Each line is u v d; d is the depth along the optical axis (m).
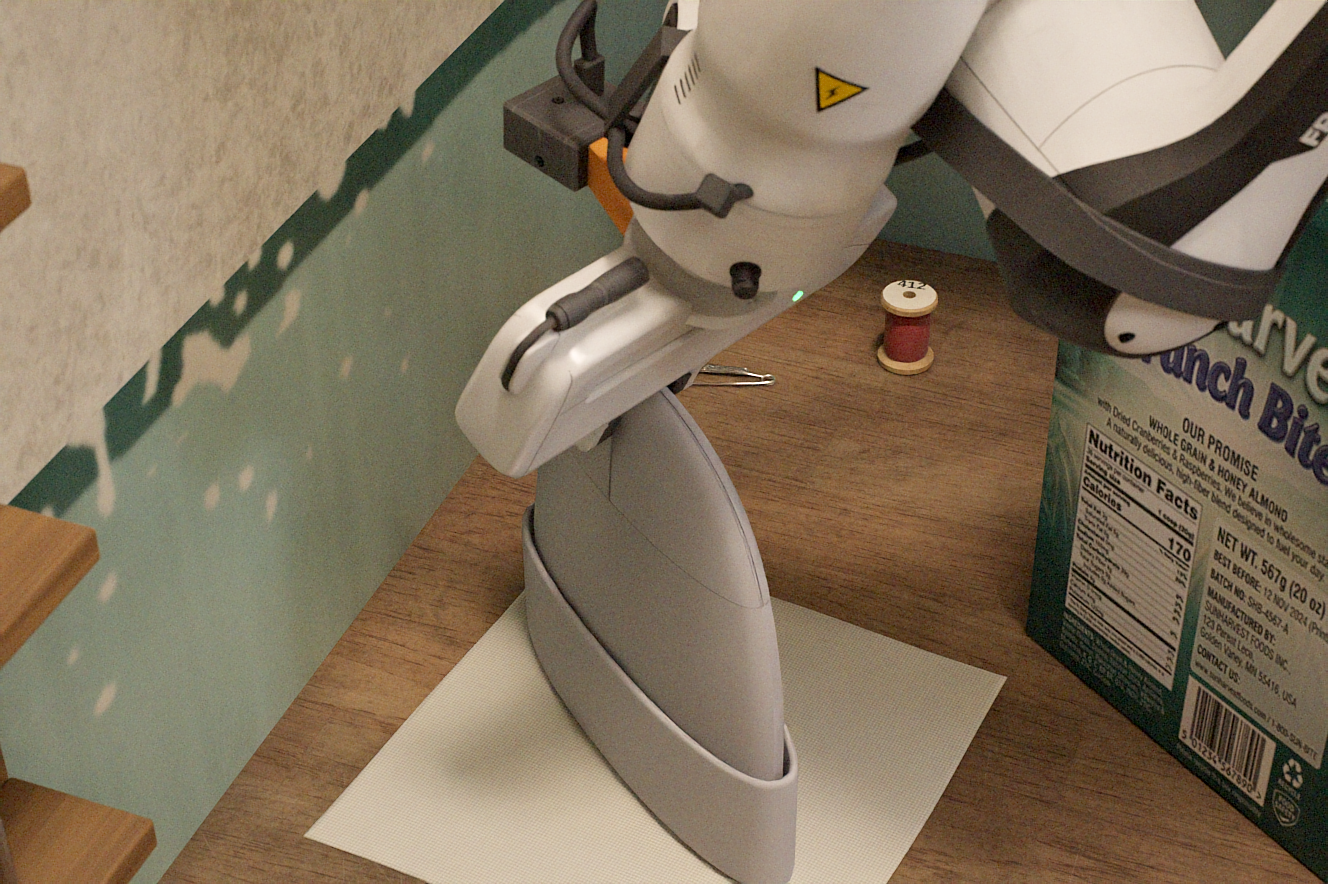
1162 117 0.743
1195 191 0.734
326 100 1.012
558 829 1.042
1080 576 1.089
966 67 0.792
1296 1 0.710
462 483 1.245
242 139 0.950
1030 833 1.040
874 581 1.179
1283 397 0.929
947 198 1.411
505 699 1.110
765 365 1.331
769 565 1.190
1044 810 1.051
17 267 0.819
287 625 1.088
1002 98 0.777
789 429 1.282
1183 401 0.983
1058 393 1.055
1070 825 1.043
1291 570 0.961
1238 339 0.940
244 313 0.983
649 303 0.866
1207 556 1.005
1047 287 0.766
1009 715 1.100
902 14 0.731
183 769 1.019
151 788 0.995
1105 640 1.090
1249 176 0.731
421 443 1.190
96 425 0.891
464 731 1.093
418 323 1.154
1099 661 1.100
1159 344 0.784
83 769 0.937
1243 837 1.036
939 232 1.426
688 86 0.804
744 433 1.280
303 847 1.035
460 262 1.187
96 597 0.918
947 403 1.301
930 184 1.409
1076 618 1.104
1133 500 1.035
